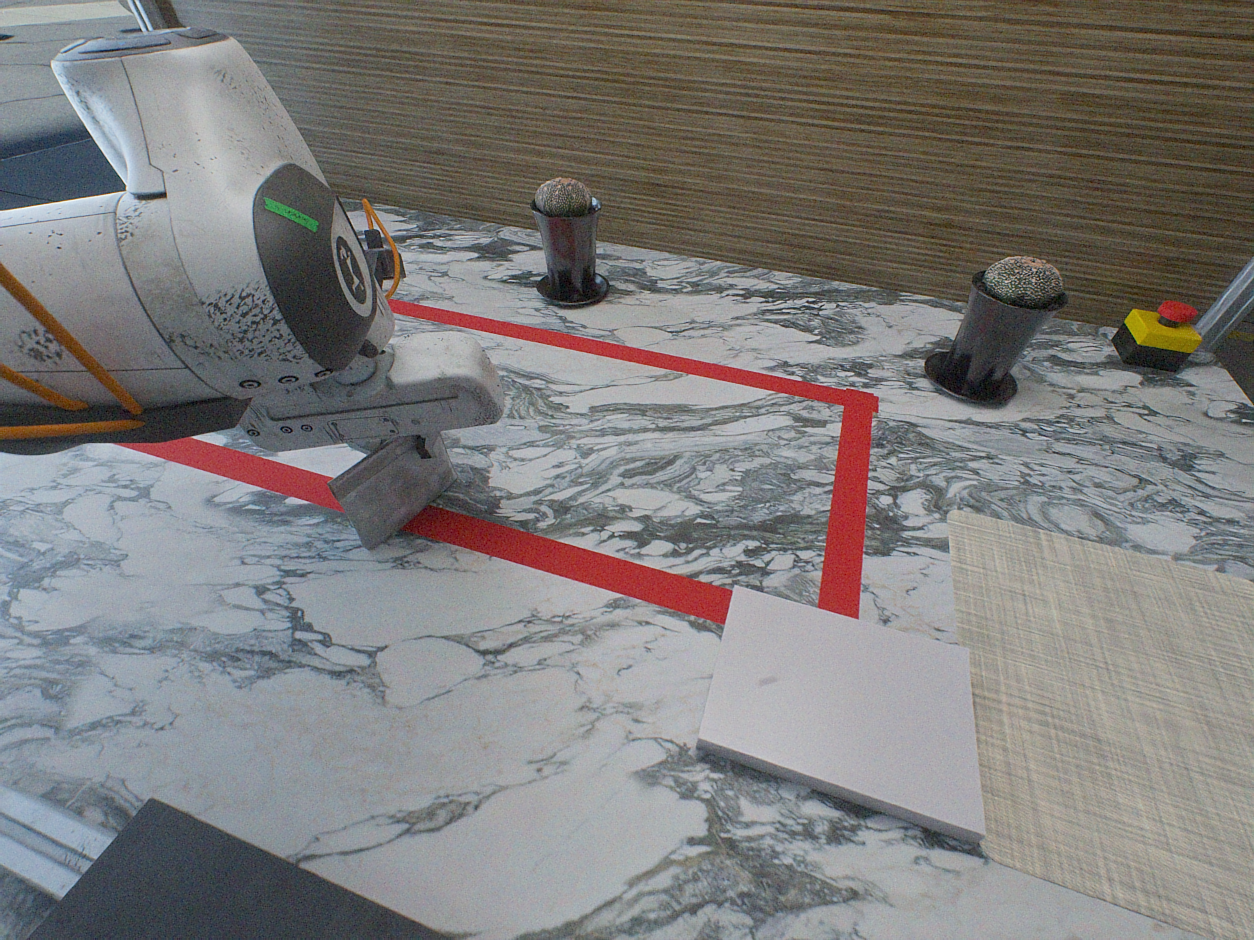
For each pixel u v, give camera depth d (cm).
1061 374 75.0
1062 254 80.4
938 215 82.0
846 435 64.1
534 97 88.4
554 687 41.6
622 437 62.5
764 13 72.4
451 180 103.0
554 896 32.6
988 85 70.3
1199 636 46.5
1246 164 67.8
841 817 36.1
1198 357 79.4
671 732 39.6
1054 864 34.5
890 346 78.7
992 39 67.3
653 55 79.4
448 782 36.8
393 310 81.2
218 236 21.4
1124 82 66.3
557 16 79.9
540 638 44.5
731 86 79.0
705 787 37.1
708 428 64.2
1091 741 40.0
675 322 81.5
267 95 26.4
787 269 94.6
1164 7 61.2
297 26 92.5
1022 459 62.2
